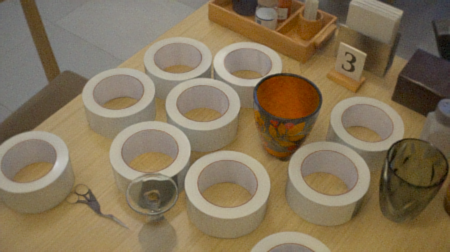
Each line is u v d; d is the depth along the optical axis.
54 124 0.847
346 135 0.783
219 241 0.711
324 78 0.943
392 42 0.917
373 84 0.937
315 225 0.732
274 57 0.901
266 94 0.799
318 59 0.979
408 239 0.719
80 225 0.719
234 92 0.838
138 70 0.942
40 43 1.295
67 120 0.854
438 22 1.625
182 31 1.024
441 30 1.595
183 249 0.700
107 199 0.751
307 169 0.778
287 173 0.746
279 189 0.773
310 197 0.704
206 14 1.065
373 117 0.841
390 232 0.726
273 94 0.806
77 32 2.194
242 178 0.760
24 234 0.705
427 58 0.897
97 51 2.110
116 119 0.798
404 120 0.878
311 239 0.660
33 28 1.269
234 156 0.749
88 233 0.711
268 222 0.734
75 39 2.161
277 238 0.660
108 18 2.266
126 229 0.718
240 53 0.920
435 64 0.887
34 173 0.777
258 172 0.730
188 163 0.749
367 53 0.933
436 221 0.740
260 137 0.791
